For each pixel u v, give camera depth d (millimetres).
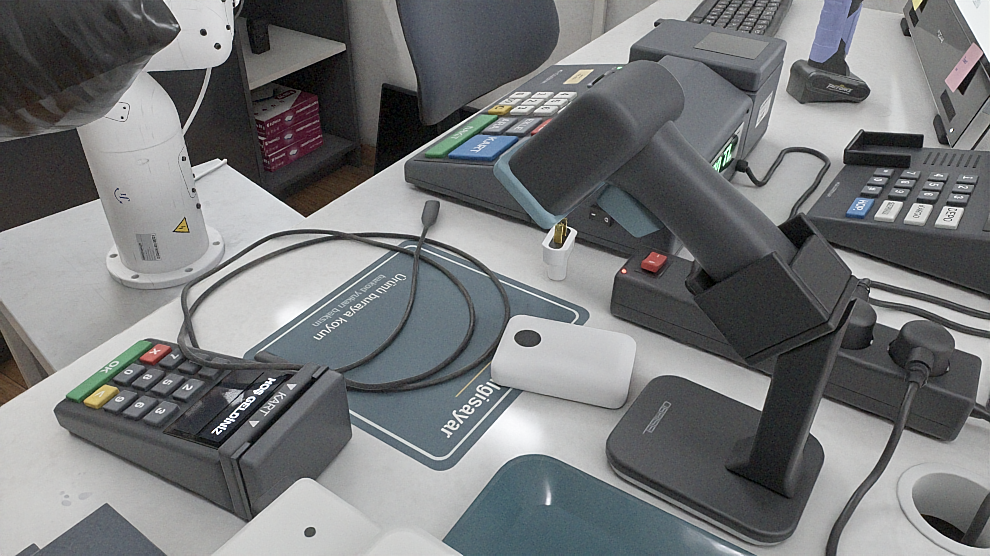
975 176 694
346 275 640
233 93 1840
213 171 1029
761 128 827
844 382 515
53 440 488
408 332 581
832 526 447
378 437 495
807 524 447
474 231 699
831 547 429
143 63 441
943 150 764
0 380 1575
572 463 481
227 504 439
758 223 380
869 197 700
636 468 459
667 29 822
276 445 412
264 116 2068
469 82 1336
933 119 922
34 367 961
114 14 417
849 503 451
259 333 577
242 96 1867
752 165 815
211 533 435
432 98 1238
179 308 600
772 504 439
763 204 749
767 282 369
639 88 376
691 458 466
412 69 2087
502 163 417
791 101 959
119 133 724
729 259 383
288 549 305
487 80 1400
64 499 452
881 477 477
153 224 786
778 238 382
